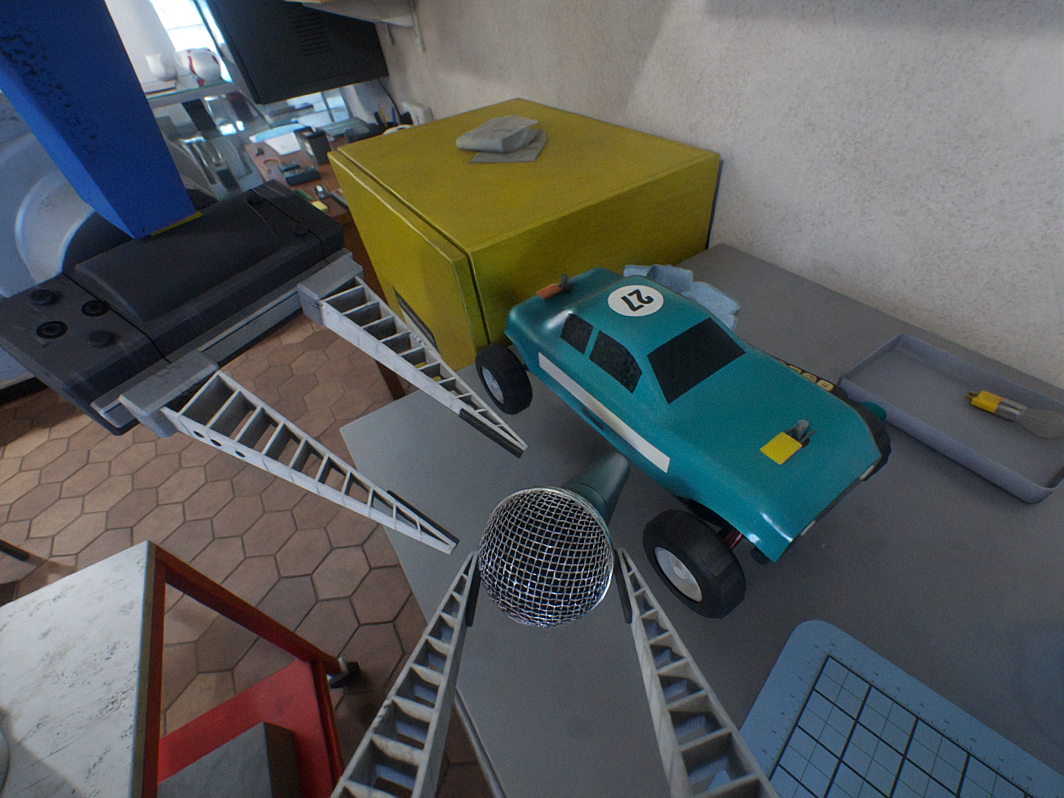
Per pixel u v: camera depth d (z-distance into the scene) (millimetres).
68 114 123
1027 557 329
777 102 541
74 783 437
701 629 317
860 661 293
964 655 291
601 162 634
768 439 272
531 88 924
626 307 328
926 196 463
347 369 1976
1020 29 363
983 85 394
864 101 470
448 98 1254
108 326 149
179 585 668
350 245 1989
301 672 938
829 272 584
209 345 169
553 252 550
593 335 328
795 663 295
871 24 437
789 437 264
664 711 106
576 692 299
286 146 1817
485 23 953
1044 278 418
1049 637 294
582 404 346
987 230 436
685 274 579
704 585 259
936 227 468
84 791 431
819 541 352
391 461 451
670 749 99
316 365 2018
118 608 557
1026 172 396
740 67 558
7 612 568
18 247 161
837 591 326
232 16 1258
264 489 1561
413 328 902
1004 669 284
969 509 358
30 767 449
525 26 853
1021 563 327
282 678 934
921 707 273
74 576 594
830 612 317
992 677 282
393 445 466
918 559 336
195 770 755
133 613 551
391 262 774
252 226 174
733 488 256
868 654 295
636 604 142
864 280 552
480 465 437
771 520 249
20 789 438
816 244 581
